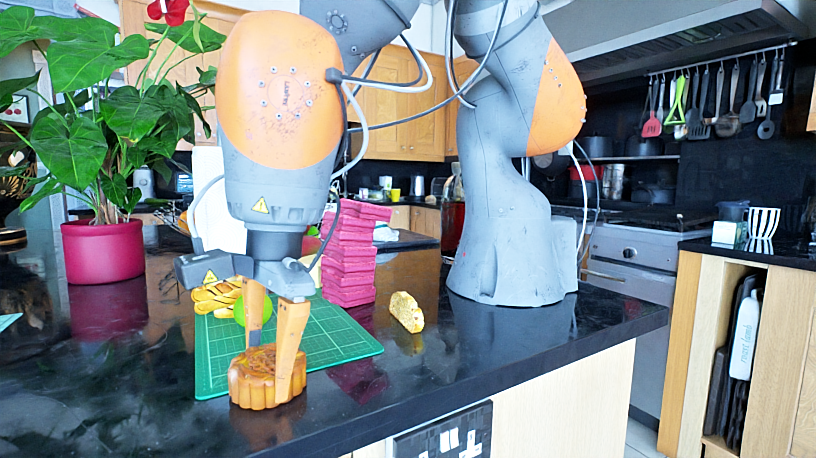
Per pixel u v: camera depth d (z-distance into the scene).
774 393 1.186
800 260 1.103
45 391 0.374
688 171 1.920
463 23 0.540
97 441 0.306
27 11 0.642
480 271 0.674
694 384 1.379
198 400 0.364
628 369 0.680
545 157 2.557
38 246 1.072
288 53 0.311
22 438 0.308
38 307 0.600
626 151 2.317
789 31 1.453
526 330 0.546
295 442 0.314
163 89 0.703
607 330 0.558
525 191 0.673
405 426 0.375
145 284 0.732
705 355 1.344
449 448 0.427
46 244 1.102
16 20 0.630
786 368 1.159
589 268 1.795
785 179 1.606
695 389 1.377
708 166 1.844
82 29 0.889
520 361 0.458
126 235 0.753
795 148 1.575
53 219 3.761
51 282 0.734
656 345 1.546
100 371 0.413
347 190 3.602
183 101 0.747
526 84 0.582
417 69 3.482
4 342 0.477
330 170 0.373
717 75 1.733
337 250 0.628
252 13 0.317
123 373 0.410
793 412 1.150
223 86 0.320
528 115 0.618
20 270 0.816
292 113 0.319
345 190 3.460
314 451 0.324
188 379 0.400
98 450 0.297
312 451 0.323
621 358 0.661
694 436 1.387
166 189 2.826
